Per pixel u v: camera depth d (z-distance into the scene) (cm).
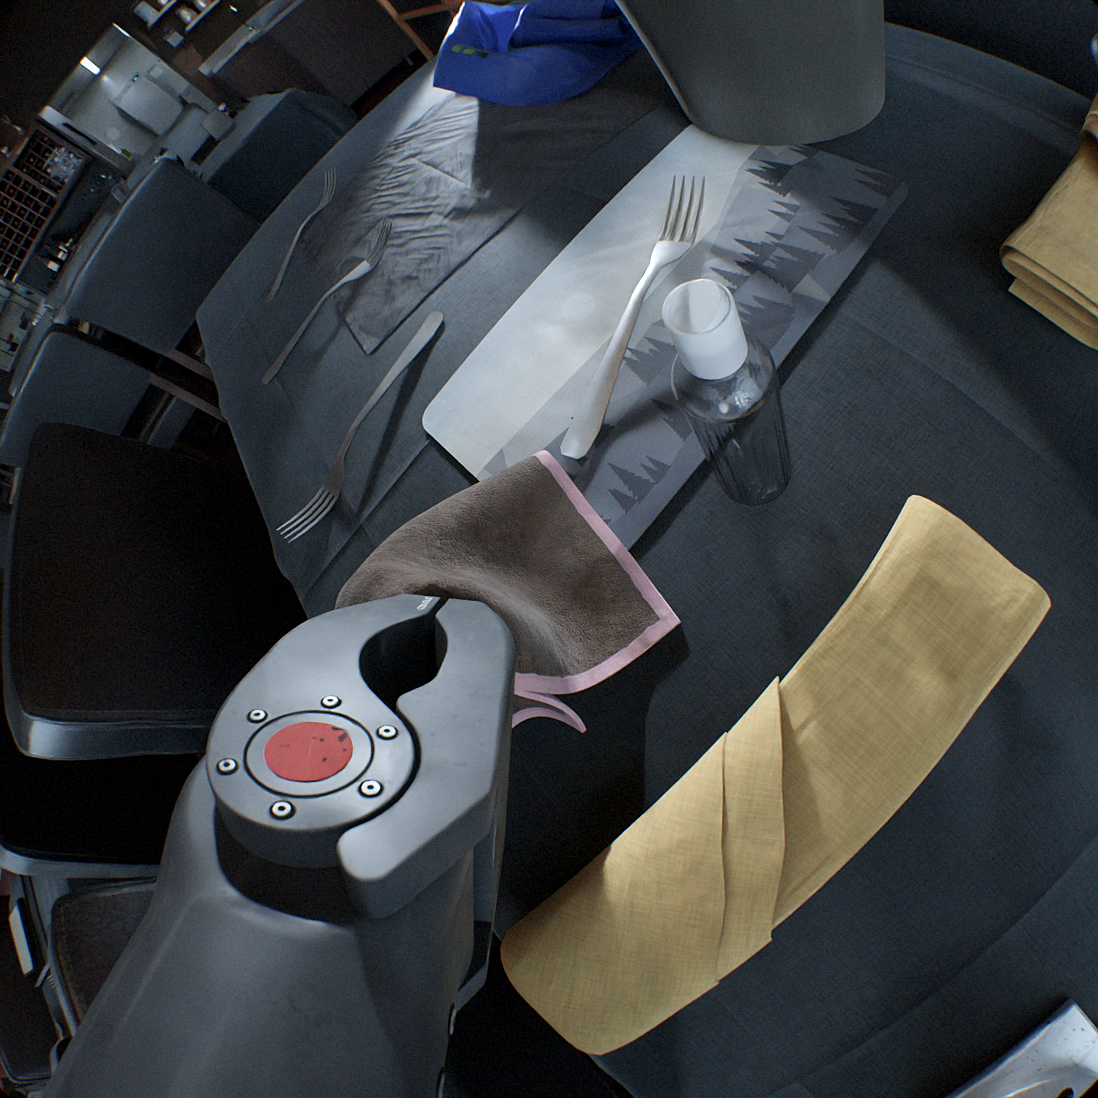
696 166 32.3
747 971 19.0
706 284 14.5
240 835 7.9
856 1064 14.7
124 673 35.3
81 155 263.0
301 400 45.6
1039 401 19.1
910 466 22.0
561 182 38.2
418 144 51.9
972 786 17.1
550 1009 18.1
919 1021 14.2
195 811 8.6
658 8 20.9
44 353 94.7
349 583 22.2
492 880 12.1
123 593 40.8
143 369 122.4
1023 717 16.7
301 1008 5.4
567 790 25.6
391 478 37.0
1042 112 19.9
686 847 18.3
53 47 186.9
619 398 30.1
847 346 24.7
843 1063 15.0
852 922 17.7
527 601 26.2
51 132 229.5
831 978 17.1
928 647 17.4
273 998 5.4
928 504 18.3
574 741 26.2
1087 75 18.7
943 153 23.7
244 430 49.6
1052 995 11.1
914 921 16.3
